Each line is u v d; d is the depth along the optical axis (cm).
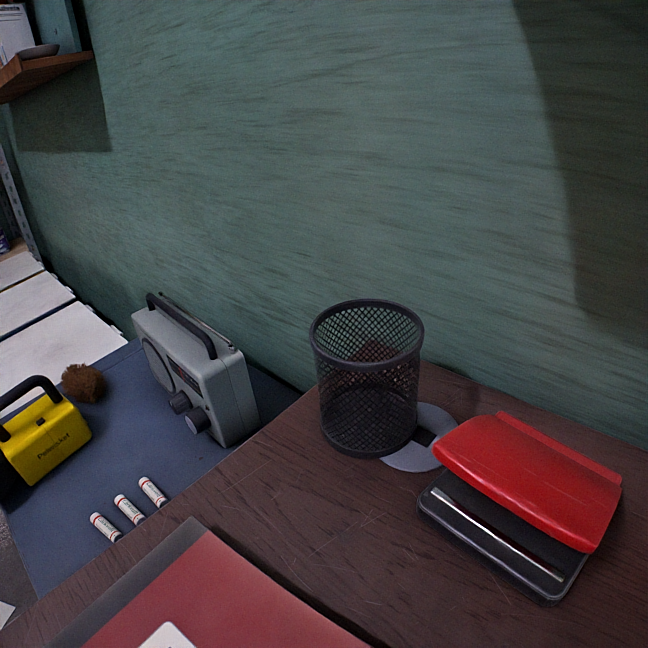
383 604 21.9
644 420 27.8
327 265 44.6
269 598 20.9
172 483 46.8
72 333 83.5
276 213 46.1
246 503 29.0
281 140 40.3
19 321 90.4
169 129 52.6
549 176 25.5
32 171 118.7
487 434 24.7
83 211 94.6
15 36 59.0
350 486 29.7
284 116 38.5
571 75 21.4
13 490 45.2
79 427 50.8
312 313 50.3
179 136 51.8
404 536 25.8
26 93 91.3
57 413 48.5
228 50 38.8
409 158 32.1
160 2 41.8
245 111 41.6
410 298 39.0
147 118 55.1
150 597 20.8
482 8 22.7
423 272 36.6
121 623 19.4
